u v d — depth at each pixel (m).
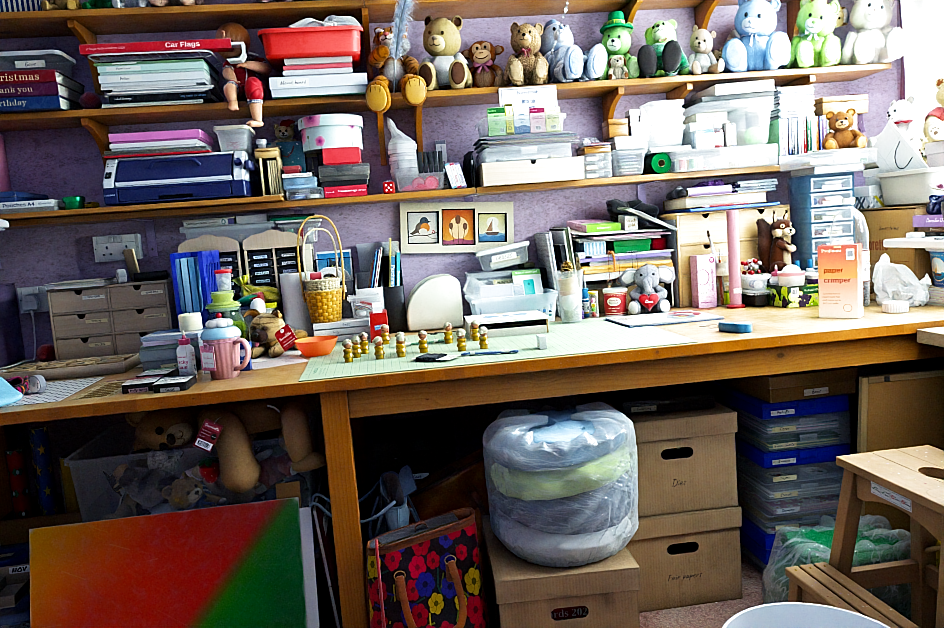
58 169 2.541
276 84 2.350
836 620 1.357
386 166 2.668
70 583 1.838
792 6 2.744
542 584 1.756
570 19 2.695
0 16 2.275
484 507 2.191
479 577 1.798
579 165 2.478
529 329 2.219
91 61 2.469
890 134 2.466
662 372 1.903
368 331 2.389
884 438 2.072
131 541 1.866
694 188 2.545
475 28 2.658
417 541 1.760
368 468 2.732
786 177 2.849
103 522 1.867
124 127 2.553
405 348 2.052
